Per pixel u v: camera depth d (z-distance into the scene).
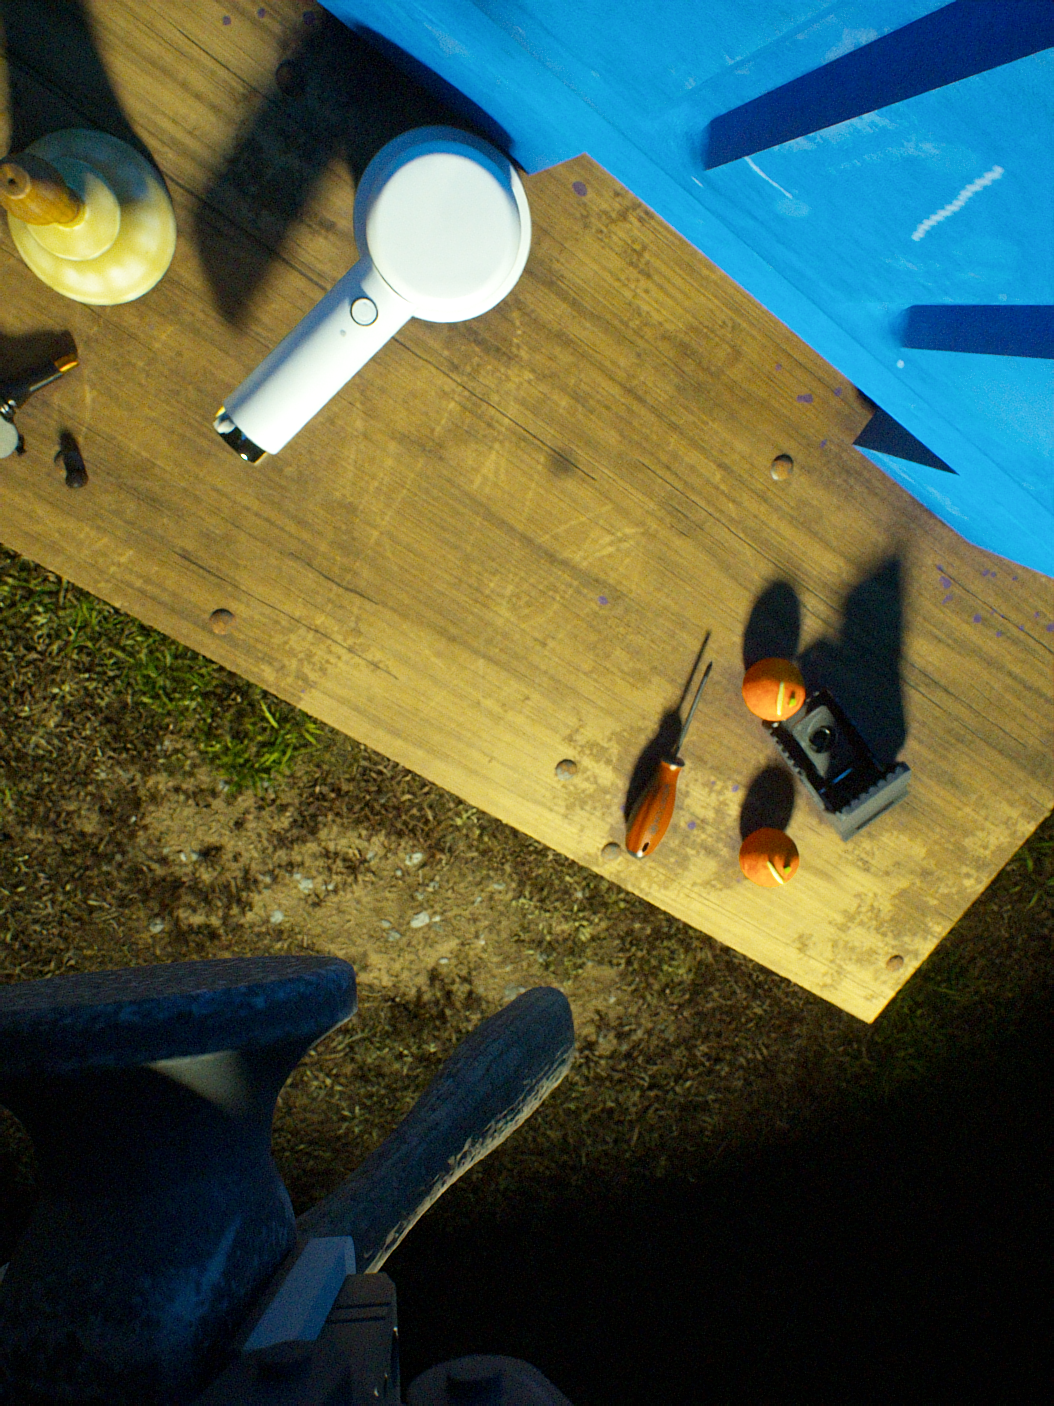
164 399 0.576
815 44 0.250
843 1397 1.907
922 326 0.359
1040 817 0.795
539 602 0.658
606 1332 1.741
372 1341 0.114
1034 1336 1.927
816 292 0.379
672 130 0.341
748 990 1.527
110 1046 0.109
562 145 0.448
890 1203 1.756
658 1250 1.692
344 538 0.621
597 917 1.443
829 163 0.274
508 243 0.495
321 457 0.602
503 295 0.558
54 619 1.158
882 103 0.230
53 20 0.507
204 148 0.537
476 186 0.483
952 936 1.574
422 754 0.680
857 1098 1.645
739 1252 1.722
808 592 0.691
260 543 0.613
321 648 0.642
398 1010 1.428
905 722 0.742
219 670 1.207
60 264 0.522
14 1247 1.448
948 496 0.586
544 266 0.588
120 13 0.511
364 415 0.599
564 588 0.658
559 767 0.701
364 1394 0.102
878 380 0.462
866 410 0.654
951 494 0.575
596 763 0.707
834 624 0.703
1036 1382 1.986
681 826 0.737
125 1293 0.112
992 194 0.233
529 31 0.328
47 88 0.516
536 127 0.449
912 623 0.714
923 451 0.561
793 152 0.282
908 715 0.740
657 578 0.668
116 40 0.514
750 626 0.692
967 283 0.286
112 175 0.505
